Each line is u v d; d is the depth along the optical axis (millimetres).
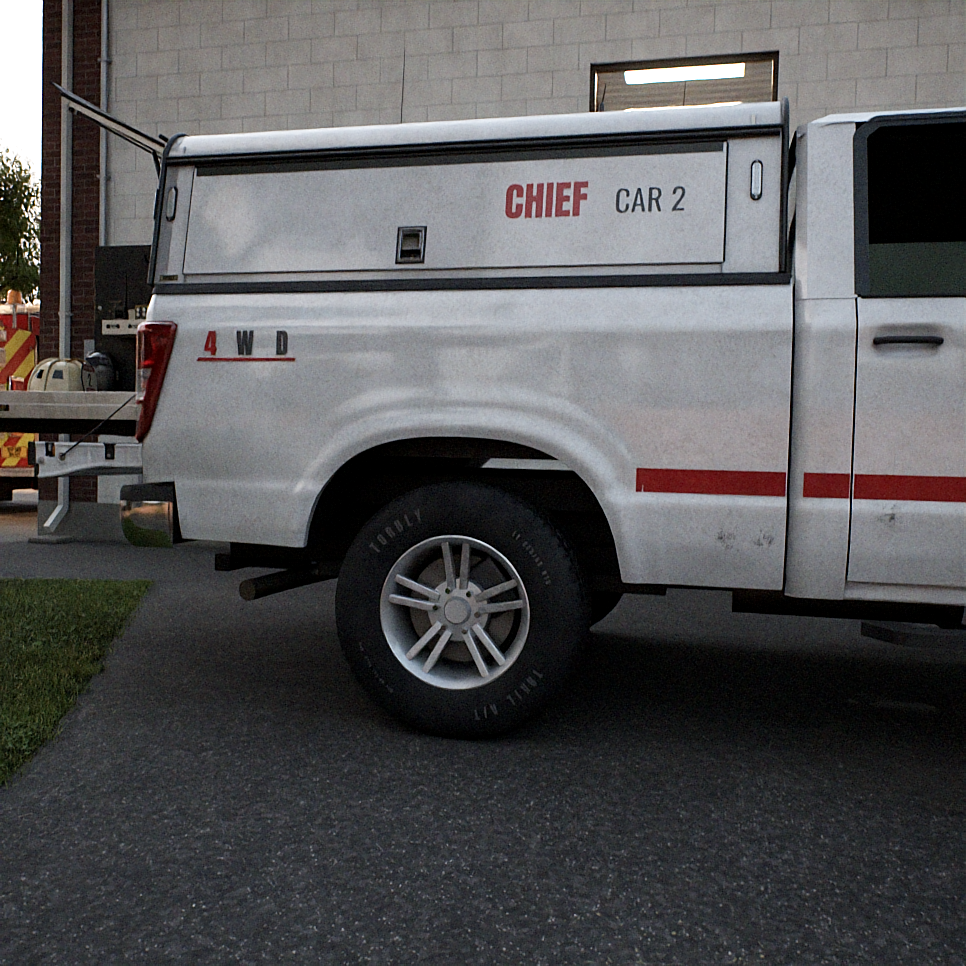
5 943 1715
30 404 3725
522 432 2852
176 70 8177
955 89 6766
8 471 10462
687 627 4974
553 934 1792
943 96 6786
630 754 2867
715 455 2751
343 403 3008
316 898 1912
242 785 2532
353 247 3138
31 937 1737
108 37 8321
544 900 1926
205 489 3186
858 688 3749
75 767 2641
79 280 8451
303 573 3390
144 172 8274
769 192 2865
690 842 2229
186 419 3139
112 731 2975
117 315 4454
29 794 2433
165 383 3160
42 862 2045
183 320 3153
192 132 8158
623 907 1904
